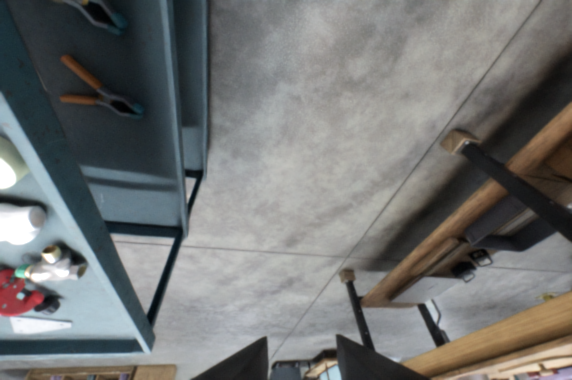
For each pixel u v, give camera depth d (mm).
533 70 1001
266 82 963
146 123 562
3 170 206
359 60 929
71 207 226
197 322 2765
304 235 1711
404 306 2046
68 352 533
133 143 596
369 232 1739
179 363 4038
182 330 2919
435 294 1808
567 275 2532
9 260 328
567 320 647
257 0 782
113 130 569
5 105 154
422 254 1445
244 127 1094
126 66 477
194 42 746
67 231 294
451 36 892
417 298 1840
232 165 1238
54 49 449
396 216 1629
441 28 872
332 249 1866
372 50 907
